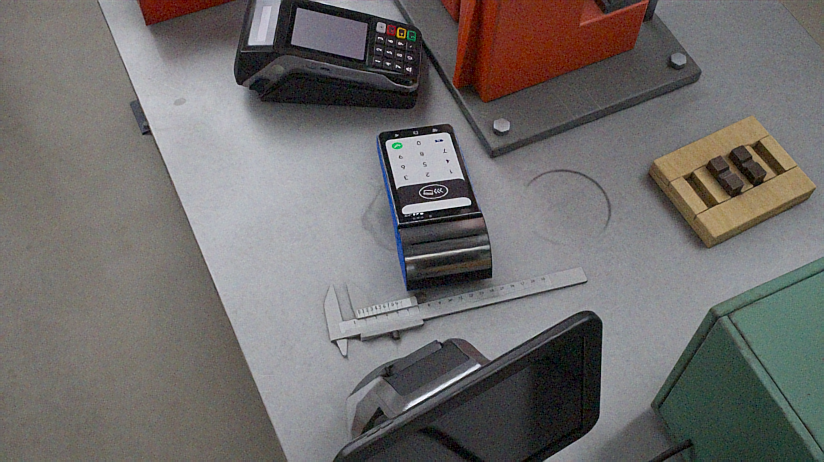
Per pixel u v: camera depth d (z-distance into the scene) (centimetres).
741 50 106.6
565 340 63.6
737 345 66.6
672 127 101.1
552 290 91.1
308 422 84.1
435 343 72.2
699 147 97.1
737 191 94.2
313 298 90.3
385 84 99.7
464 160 95.4
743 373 67.0
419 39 102.0
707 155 96.6
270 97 101.4
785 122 101.6
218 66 104.5
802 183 95.0
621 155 99.1
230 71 104.2
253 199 95.9
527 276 91.8
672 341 88.5
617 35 100.7
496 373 61.7
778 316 67.7
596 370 68.2
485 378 61.4
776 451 66.7
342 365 86.9
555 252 93.2
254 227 94.2
